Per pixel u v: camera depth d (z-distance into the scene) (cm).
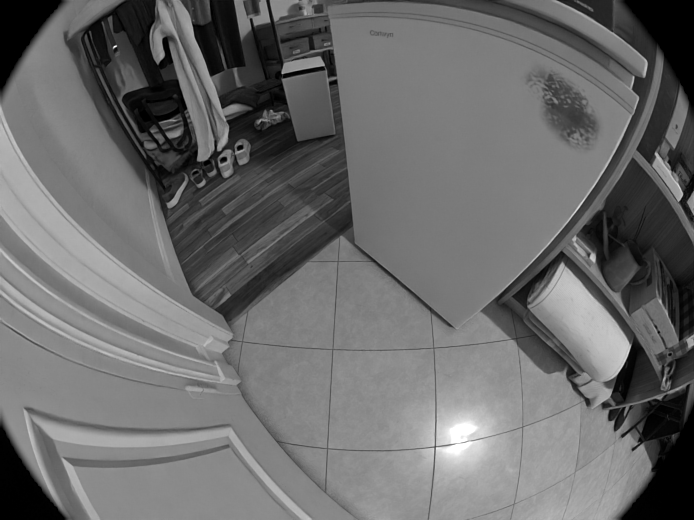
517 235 32.4
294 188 116.0
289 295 85.5
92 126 53.7
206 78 94.3
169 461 20.6
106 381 20.7
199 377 50.7
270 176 123.7
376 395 64.8
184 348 55.6
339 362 71.5
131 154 112.3
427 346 71.0
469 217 39.4
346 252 92.8
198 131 115.9
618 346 29.4
